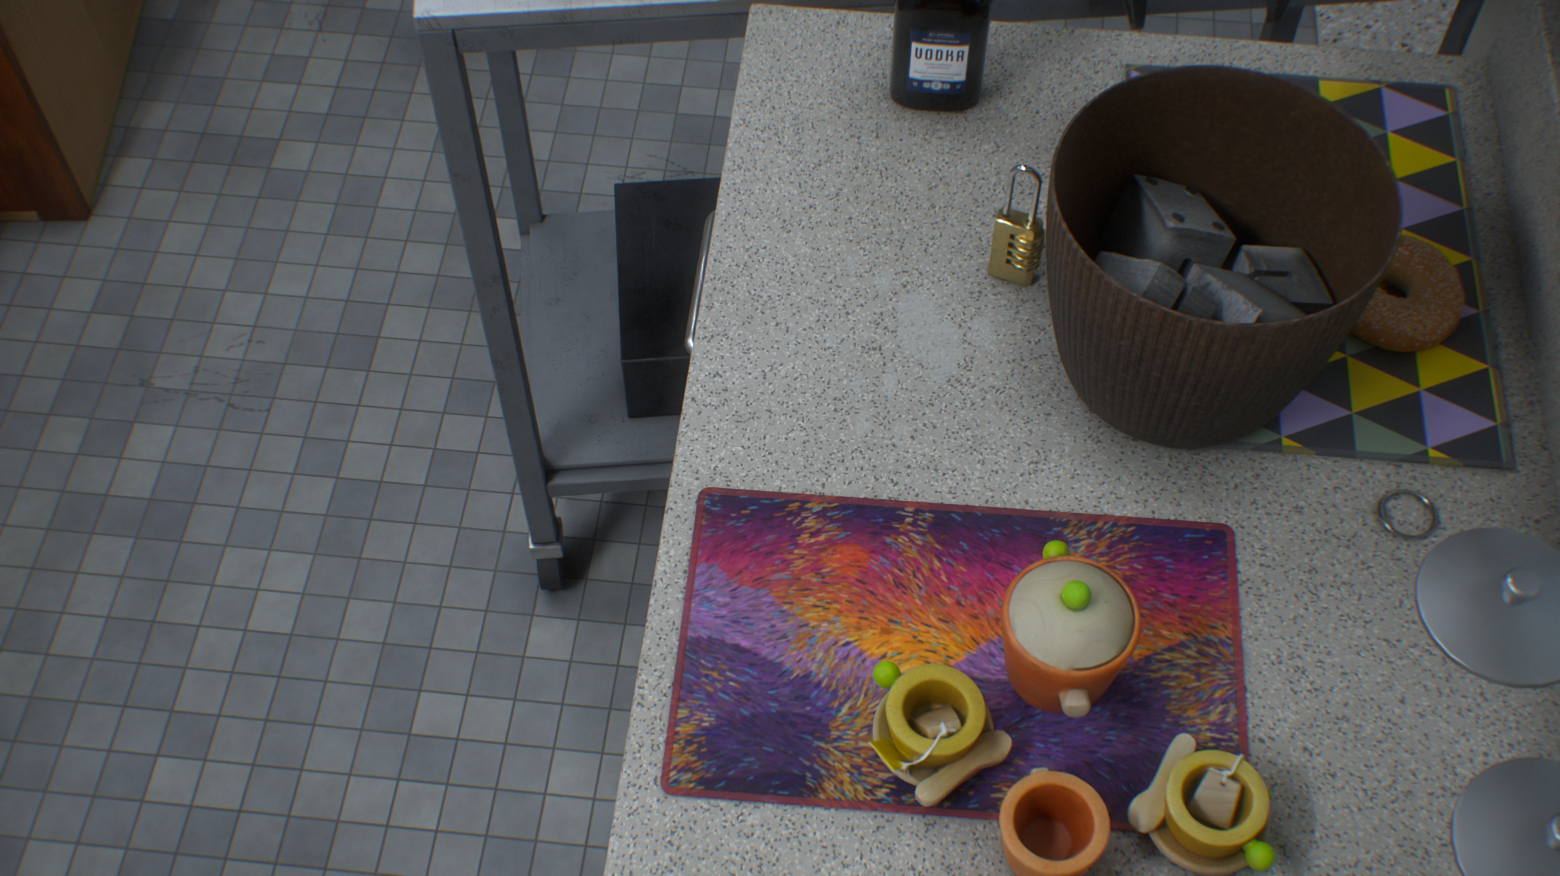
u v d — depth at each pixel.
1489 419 1.100
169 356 2.202
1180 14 2.546
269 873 1.834
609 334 1.946
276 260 2.287
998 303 1.154
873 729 0.974
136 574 2.030
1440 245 1.178
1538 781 0.851
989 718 0.976
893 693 0.956
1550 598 0.904
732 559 1.045
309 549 2.049
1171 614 1.025
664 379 1.830
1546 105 1.146
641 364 1.806
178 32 2.518
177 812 1.871
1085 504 1.069
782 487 1.075
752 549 1.049
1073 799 0.927
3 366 2.192
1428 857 0.947
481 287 1.584
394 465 2.113
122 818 1.867
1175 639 1.016
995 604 1.029
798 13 1.303
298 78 2.469
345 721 1.929
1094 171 1.083
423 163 2.381
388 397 2.168
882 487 1.075
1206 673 1.005
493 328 1.633
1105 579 0.949
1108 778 0.969
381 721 1.929
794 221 1.192
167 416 2.152
